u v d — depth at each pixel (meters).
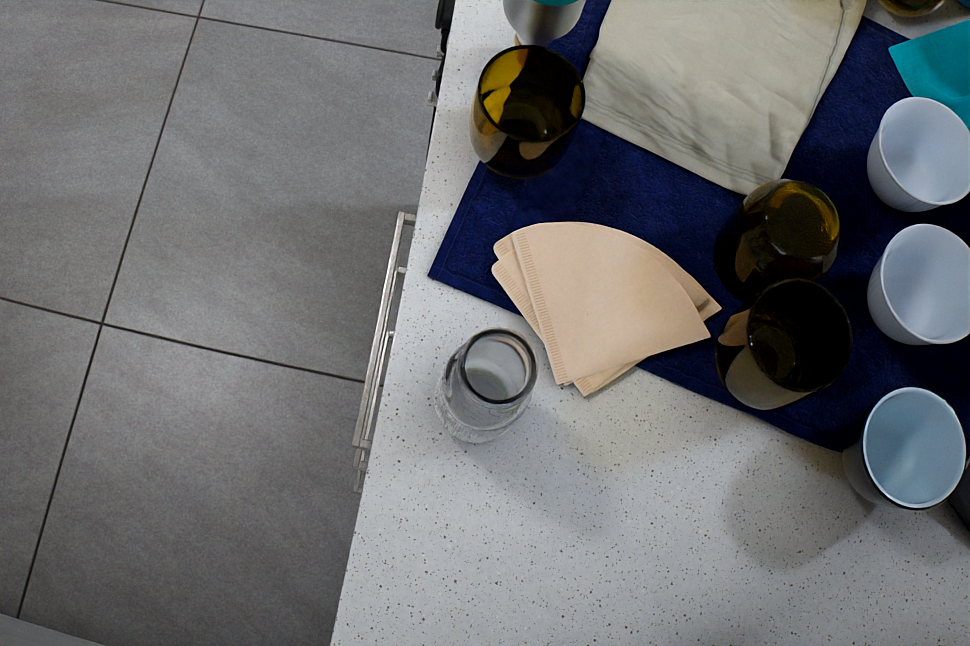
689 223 0.720
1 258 1.635
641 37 0.794
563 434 0.651
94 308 1.592
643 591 0.597
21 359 1.550
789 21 0.800
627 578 0.602
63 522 1.423
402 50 1.821
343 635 0.590
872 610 0.579
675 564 0.604
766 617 0.582
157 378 1.535
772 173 0.725
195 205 1.680
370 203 1.677
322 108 1.766
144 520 1.426
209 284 1.611
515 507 0.628
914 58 0.784
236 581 1.381
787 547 0.605
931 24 0.807
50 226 1.663
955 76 0.767
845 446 0.607
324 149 1.727
